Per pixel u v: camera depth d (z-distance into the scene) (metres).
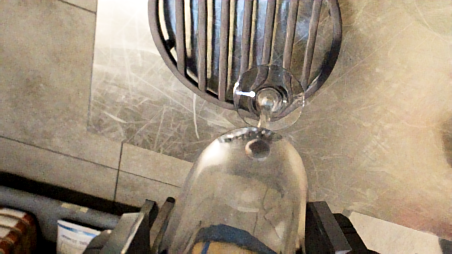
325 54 0.391
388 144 0.454
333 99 0.420
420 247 1.034
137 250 0.115
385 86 0.411
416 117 0.433
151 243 1.494
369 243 1.360
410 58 0.393
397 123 0.437
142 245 0.121
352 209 0.513
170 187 1.669
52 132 1.507
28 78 1.377
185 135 0.446
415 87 0.412
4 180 1.644
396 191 0.495
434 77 0.406
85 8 1.240
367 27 0.375
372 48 0.387
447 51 0.389
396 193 0.497
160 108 0.425
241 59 0.375
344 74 0.403
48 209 1.531
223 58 0.374
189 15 0.368
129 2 0.361
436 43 0.385
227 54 0.372
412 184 0.489
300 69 0.400
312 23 0.355
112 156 1.574
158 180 1.647
